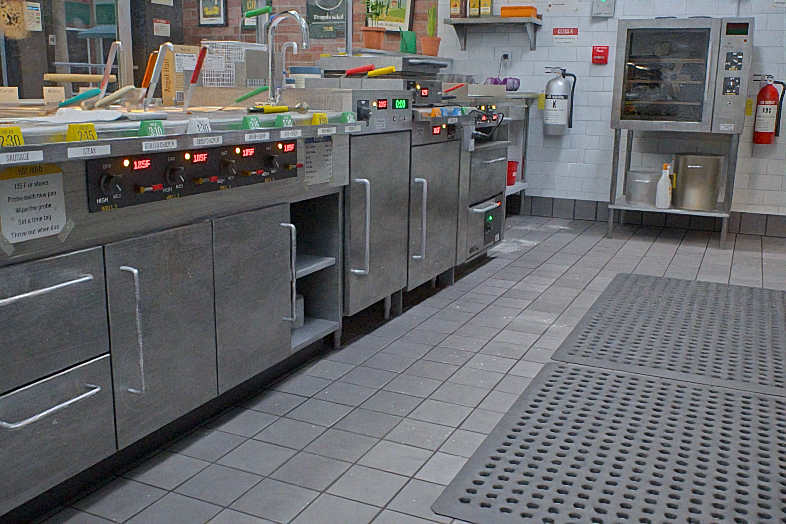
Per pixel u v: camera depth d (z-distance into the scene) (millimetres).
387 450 2015
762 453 2003
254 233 2127
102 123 1572
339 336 2786
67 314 1558
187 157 1828
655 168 5413
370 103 2669
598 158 5565
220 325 2032
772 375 2561
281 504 1744
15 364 1456
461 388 2442
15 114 1910
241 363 2139
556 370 2583
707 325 3107
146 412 1806
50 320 1520
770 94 4887
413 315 3225
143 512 1698
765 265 4288
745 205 5211
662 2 5185
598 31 5397
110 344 1681
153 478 1848
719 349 2816
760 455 2001
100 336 1647
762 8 4940
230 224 2023
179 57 3004
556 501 1769
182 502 1743
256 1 3634
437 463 1950
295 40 6419
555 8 5487
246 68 2789
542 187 5779
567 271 4056
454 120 3236
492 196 4168
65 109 1693
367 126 2667
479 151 3745
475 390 2428
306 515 1702
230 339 2079
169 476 1859
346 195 2627
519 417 2201
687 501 1758
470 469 1895
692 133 5265
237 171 2019
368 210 2648
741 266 4252
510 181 5560
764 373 2584
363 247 2754
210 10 6681
